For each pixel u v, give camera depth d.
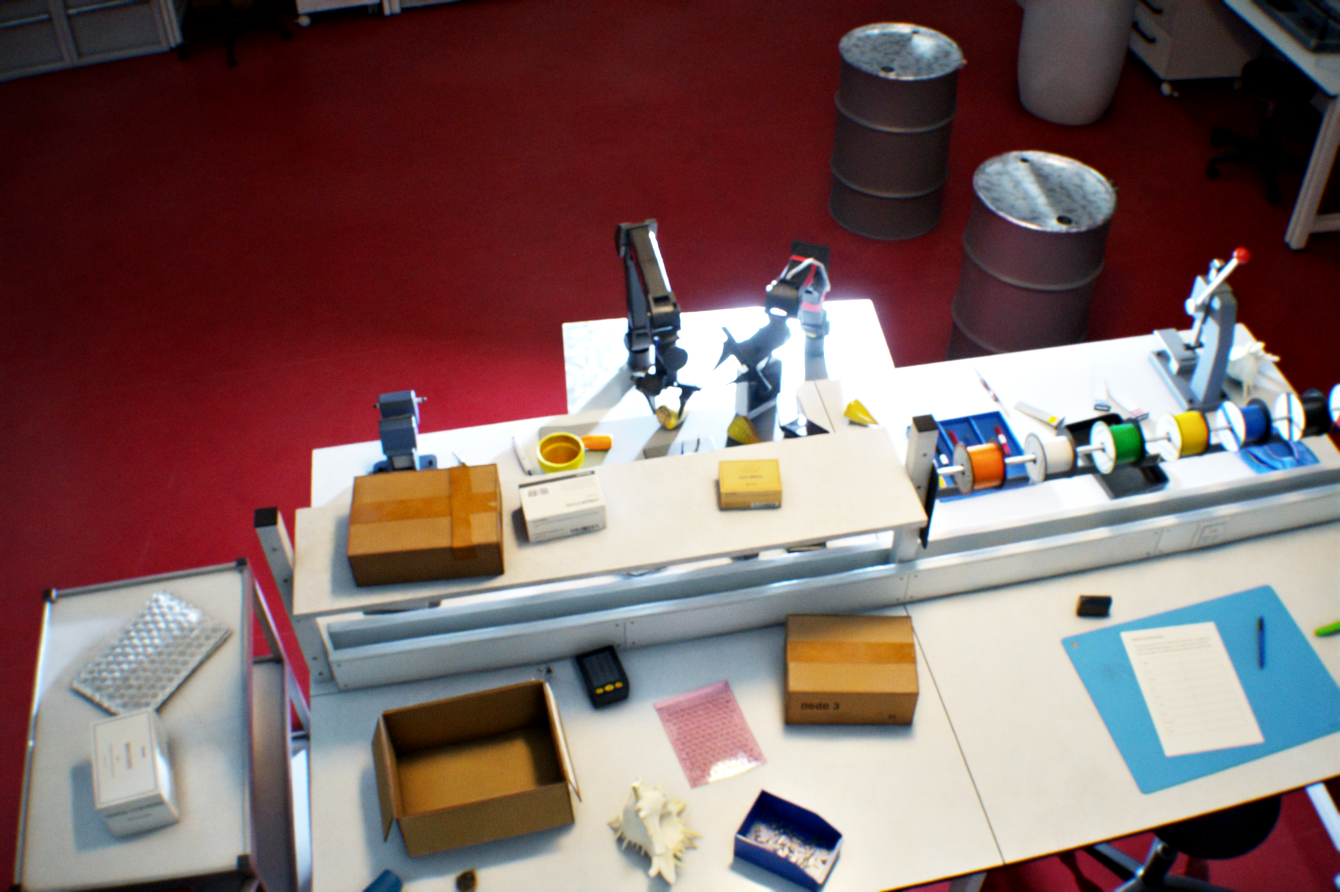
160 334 4.626
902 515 2.245
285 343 4.570
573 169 5.398
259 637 3.591
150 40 6.370
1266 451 2.800
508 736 2.310
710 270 4.853
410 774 2.248
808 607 2.479
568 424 2.926
